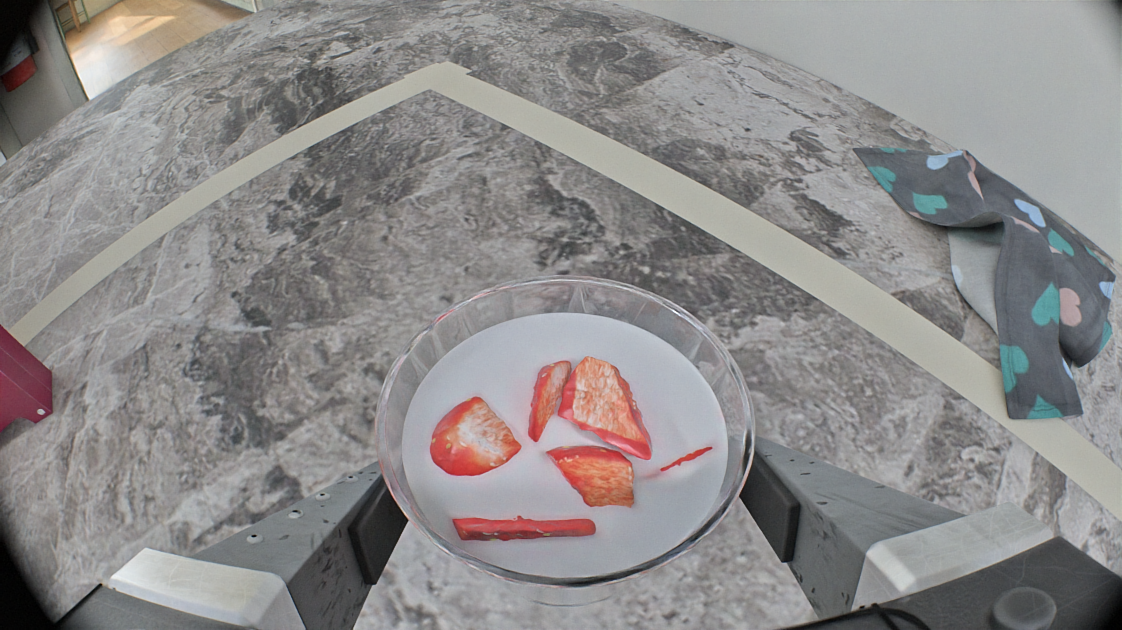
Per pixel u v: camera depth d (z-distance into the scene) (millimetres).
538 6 527
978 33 306
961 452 213
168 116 400
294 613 51
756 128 374
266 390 227
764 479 88
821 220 312
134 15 3416
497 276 275
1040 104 301
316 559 63
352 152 344
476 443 102
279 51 474
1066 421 220
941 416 226
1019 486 198
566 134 357
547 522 94
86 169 354
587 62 432
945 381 239
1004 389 231
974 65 327
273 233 294
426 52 447
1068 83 270
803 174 341
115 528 171
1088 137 282
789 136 371
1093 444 208
